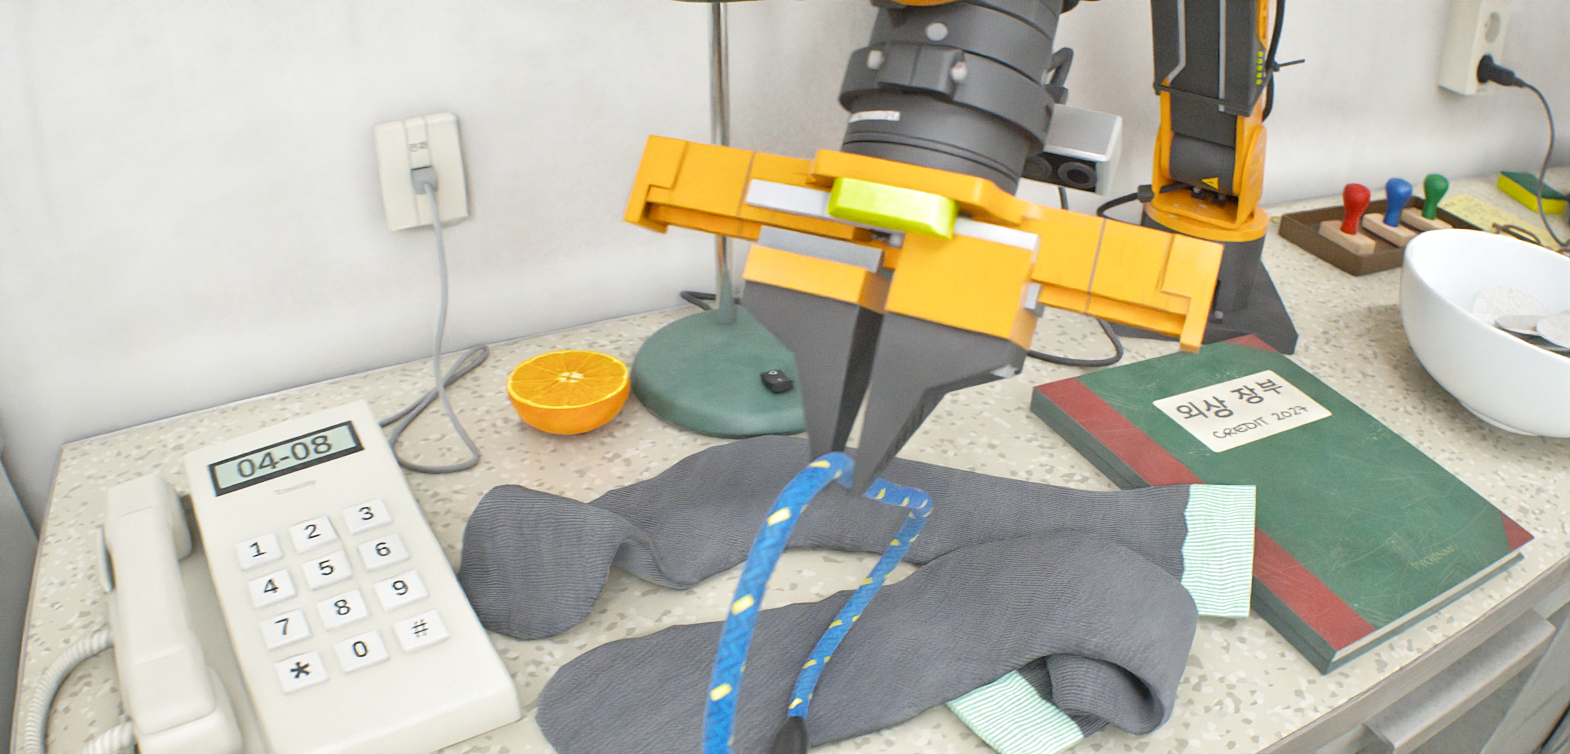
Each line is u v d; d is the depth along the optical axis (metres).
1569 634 0.868
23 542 0.596
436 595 0.457
